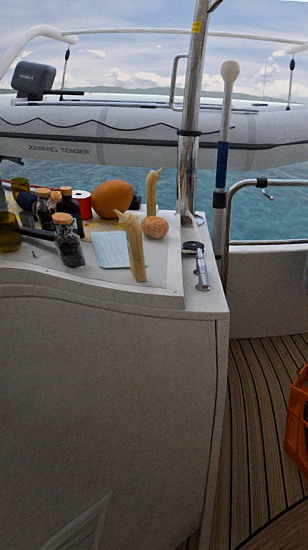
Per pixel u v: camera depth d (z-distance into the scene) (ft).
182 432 1.829
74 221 2.072
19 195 2.257
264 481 2.213
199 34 2.933
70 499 1.687
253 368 3.160
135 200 3.143
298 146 6.814
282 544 2.078
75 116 5.690
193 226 3.092
